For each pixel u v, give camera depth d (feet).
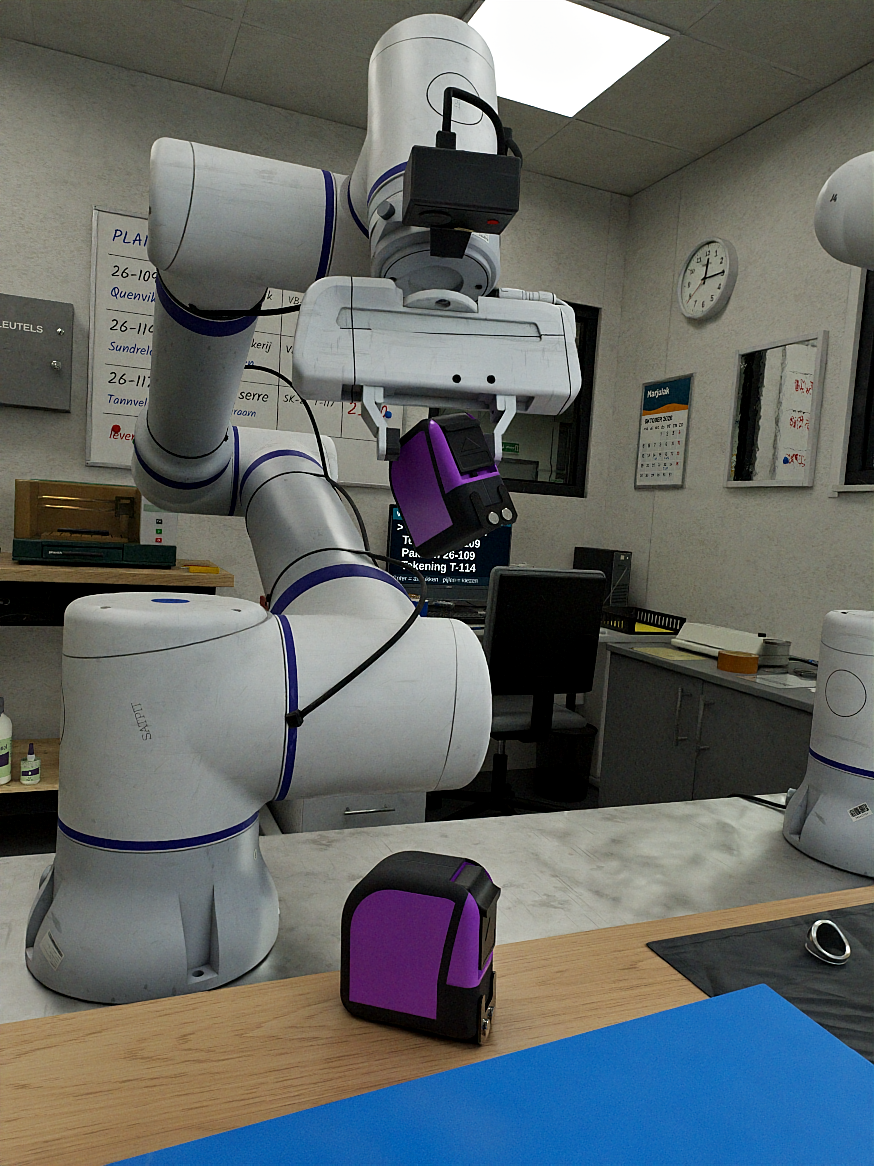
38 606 7.837
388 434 1.796
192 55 8.977
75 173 9.247
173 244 2.106
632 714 8.523
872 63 8.256
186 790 2.003
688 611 10.579
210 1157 0.857
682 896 2.726
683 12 7.677
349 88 9.458
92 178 9.317
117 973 1.936
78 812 2.009
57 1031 1.360
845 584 8.374
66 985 1.957
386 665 2.203
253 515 3.406
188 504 3.841
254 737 2.046
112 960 1.940
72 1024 1.380
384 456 1.807
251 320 2.553
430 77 1.901
